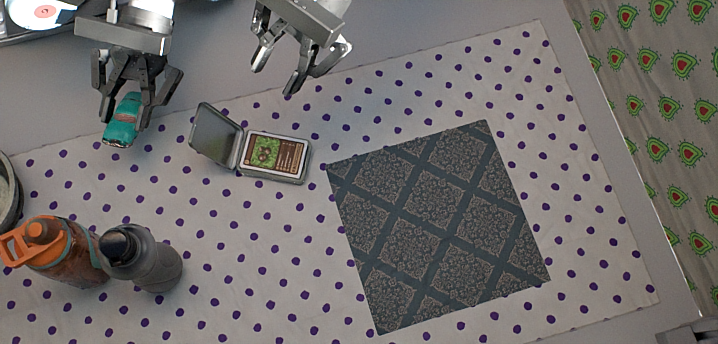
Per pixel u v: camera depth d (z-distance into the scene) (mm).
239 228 1002
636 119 1001
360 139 1049
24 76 1081
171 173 1029
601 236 1003
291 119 1060
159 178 1027
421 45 1104
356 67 1090
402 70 1089
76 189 1020
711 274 915
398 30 1113
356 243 996
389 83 1081
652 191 1011
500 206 1016
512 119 1063
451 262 988
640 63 950
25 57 1092
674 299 975
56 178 1025
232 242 995
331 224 1006
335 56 788
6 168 961
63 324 956
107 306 964
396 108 1067
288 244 995
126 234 784
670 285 981
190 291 972
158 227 1002
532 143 1050
